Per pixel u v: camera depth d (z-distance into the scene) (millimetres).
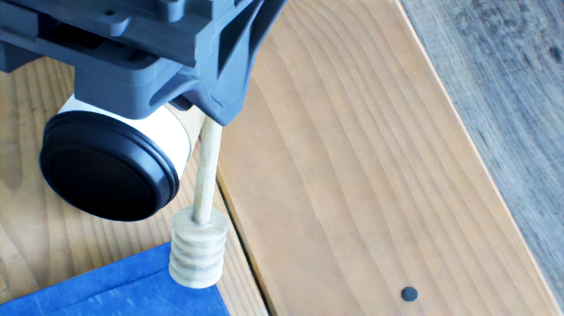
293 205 633
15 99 670
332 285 610
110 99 343
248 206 633
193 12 333
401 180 639
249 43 440
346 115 660
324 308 604
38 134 658
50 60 682
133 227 629
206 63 413
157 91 353
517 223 1607
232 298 608
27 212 635
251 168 645
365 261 616
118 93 340
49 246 625
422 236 623
